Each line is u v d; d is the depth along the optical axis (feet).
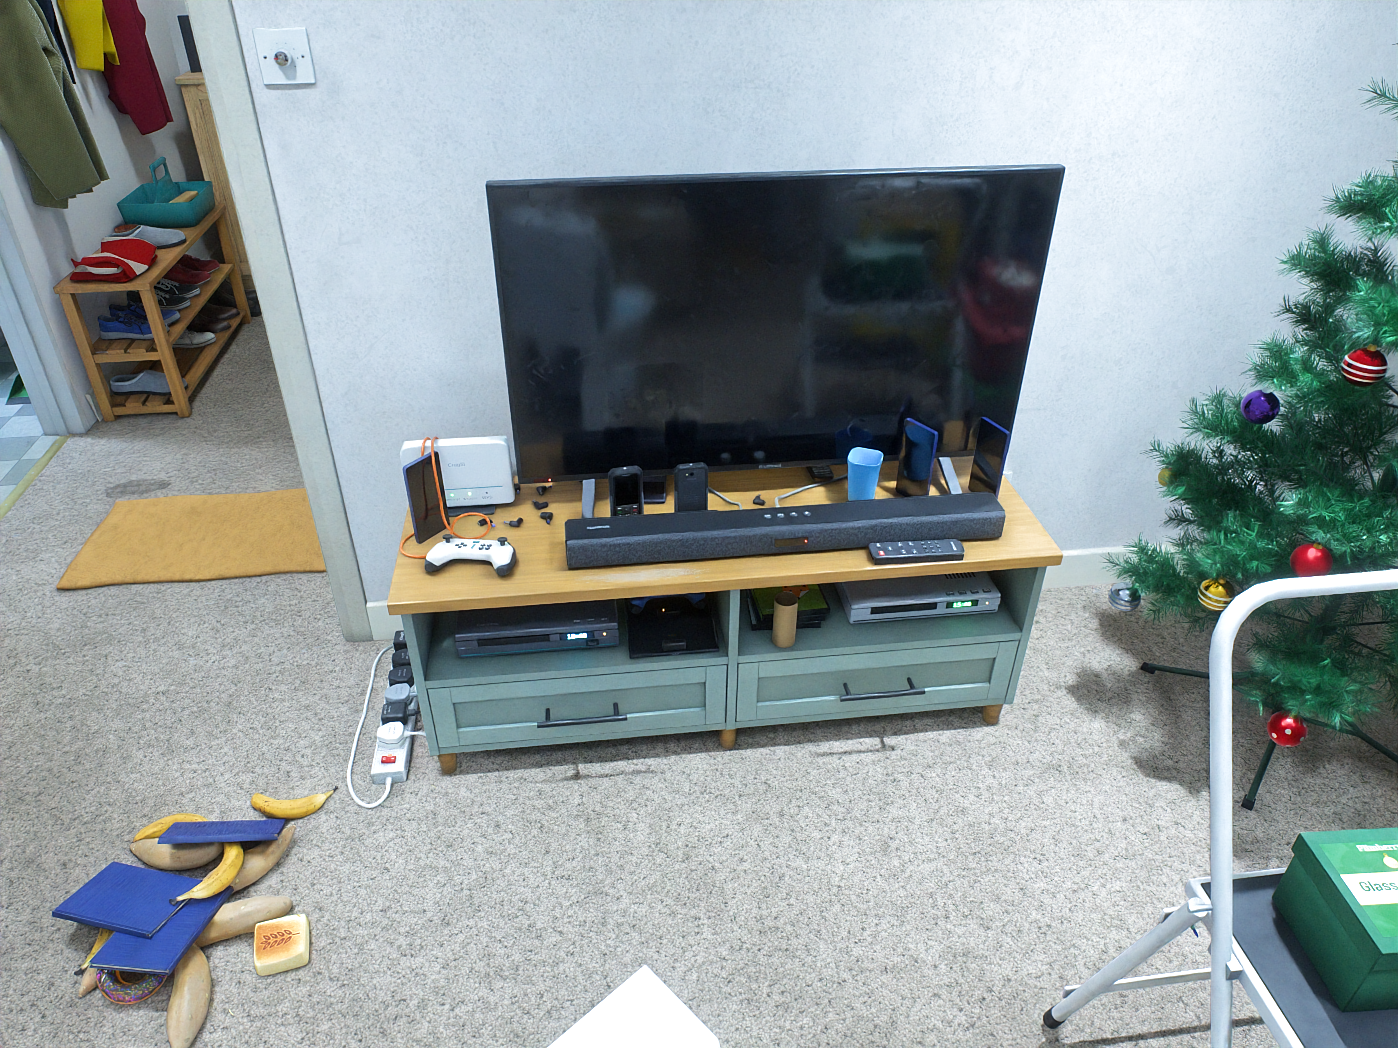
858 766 6.410
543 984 5.148
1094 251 6.480
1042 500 7.564
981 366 6.036
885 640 6.153
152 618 7.663
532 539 5.940
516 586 5.552
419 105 5.497
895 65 5.688
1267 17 5.787
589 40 5.421
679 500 5.946
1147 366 7.017
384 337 6.212
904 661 6.229
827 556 5.797
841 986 5.141
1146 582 6.078
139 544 8.466
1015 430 7.180
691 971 5.212
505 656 6.024
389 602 5.429
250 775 6.335
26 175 9.264
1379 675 5.807
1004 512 5.848
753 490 6.410
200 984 4.981
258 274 5.856
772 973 5.202
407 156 5.637
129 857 5.800
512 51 5.404
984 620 6.316
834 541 5.782
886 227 5.477
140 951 4.972
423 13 5.249
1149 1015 5.002
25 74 8.847
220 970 5.204
